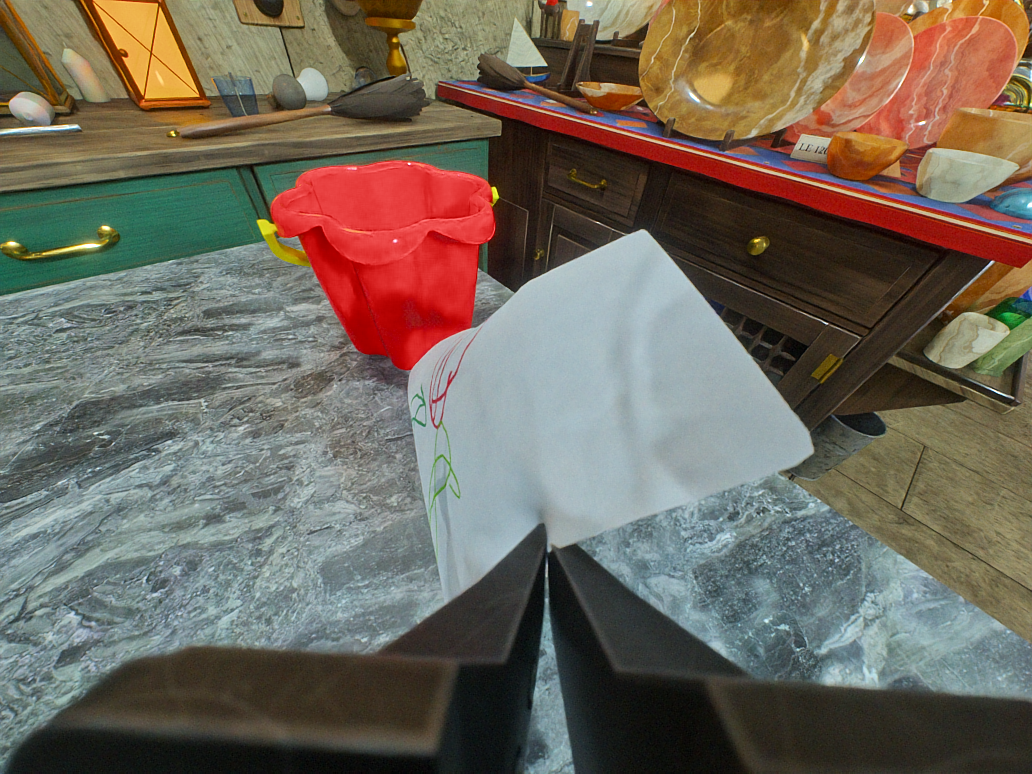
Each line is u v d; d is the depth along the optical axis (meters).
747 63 0.642
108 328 0.425
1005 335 0.584
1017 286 0.673
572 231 1.008
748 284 0.735
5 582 0.241
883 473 1.239
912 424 1.413
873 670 0.238
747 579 0.273
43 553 0.255
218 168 0.584
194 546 0.264
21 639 0.221
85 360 0.387
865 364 0.646
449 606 0.056
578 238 1.015
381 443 0.337
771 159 0.634
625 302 0.102
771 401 0.070
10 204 0.474
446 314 0.372
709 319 0.086
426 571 0.262
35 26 0.640
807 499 0.325
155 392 0.362
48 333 0.413
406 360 0.385
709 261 0.774
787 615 0.257
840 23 0.548
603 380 0.095
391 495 0.302
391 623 0.239
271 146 0.597
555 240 1.082
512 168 1.074
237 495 0.293
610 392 0.093
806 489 1.174
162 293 0.481
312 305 0.484
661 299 0.096
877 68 0.616
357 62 0.956
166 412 0.346
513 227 1.181
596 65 1.024
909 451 1.315
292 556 0.264
